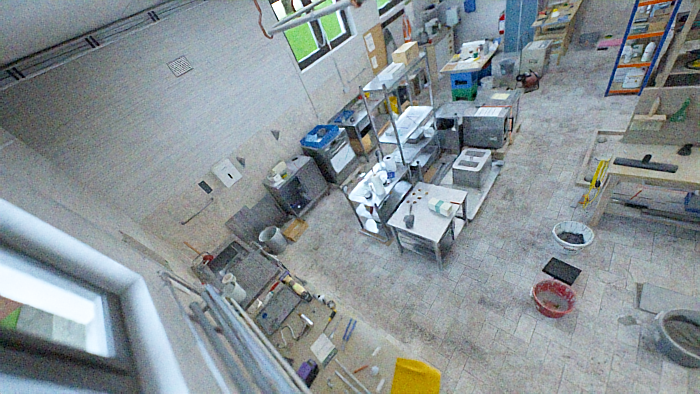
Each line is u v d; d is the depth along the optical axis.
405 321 2.647
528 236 2.811
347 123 4.567
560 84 4.526
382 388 1.643
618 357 1.917
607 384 1.842
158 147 3.056
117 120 2.739
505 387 2.024
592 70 4.479
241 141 3.756
